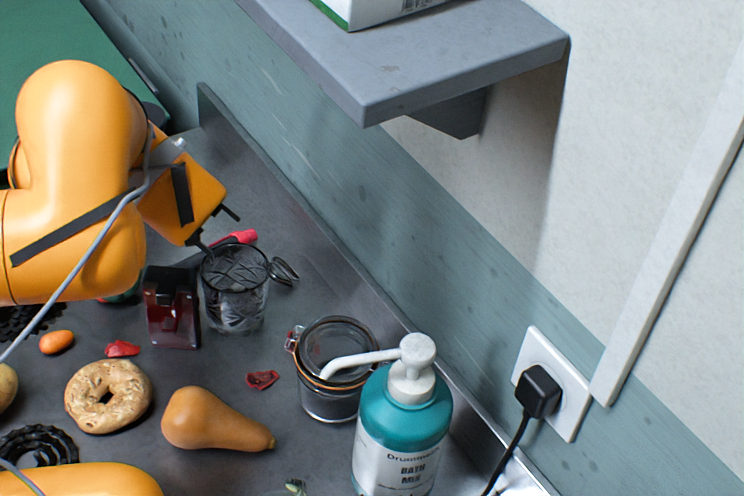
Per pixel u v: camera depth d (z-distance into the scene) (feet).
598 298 2.380
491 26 2.104
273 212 4.002
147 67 4.958
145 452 3.145
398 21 2.086
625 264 2.244
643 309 2.183
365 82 1.904
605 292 2.347
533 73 2.282
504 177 2.542
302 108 3.485
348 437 3.256
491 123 2.504
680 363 2.203
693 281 2.069
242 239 3.818
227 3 3.735
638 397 2.382
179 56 4.458
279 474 3.127
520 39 2.074
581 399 2.556
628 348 2.282
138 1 4.690
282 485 3.099
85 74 1.962
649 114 2.003
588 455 2.674
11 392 3.128
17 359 3.376
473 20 2.116
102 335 3.487
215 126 4.240
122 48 5.232
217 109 4.138
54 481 2.038
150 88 4.548
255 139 4.003
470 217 2.758
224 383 3.377
